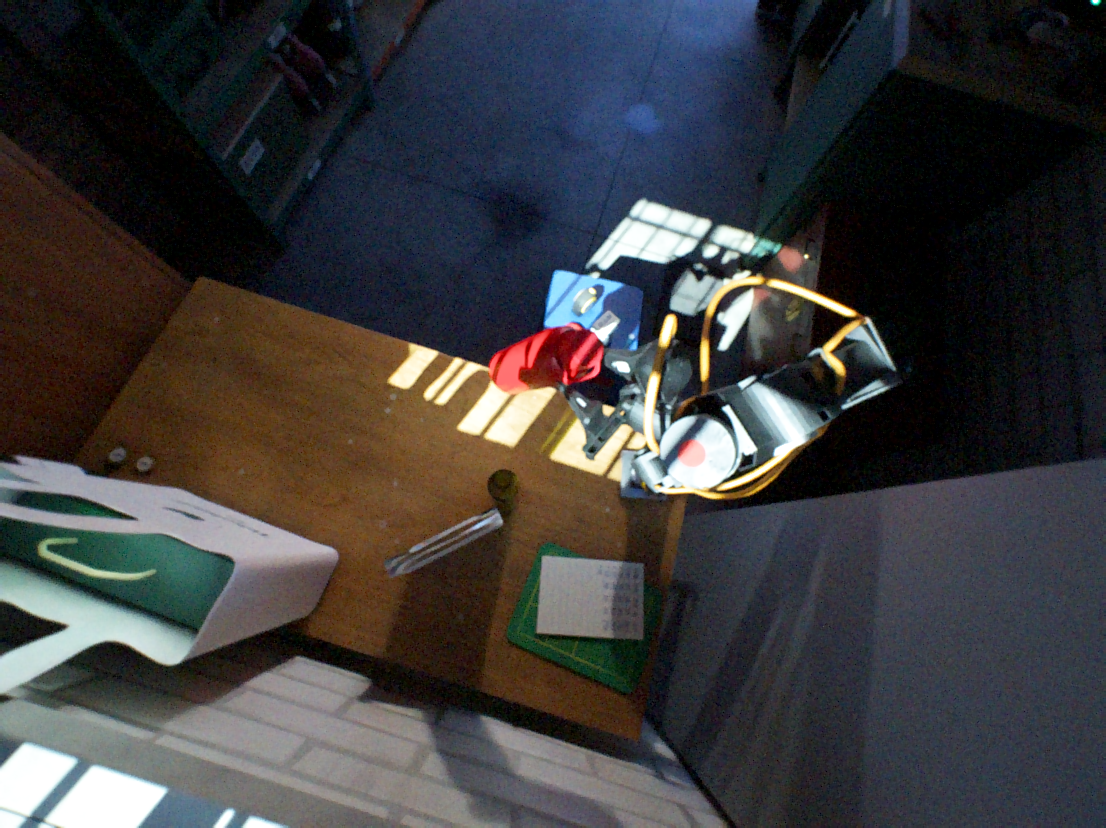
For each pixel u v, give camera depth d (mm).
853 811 389
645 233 1875
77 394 698
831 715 444
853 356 452
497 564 702
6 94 1129
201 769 325
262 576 478
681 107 2129
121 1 1143
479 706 678
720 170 2026
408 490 725
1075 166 1144
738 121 2135
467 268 1742
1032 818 273
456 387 787
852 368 436
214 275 1633
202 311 788
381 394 771
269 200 1596
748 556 693
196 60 1226
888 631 411
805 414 347
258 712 474
